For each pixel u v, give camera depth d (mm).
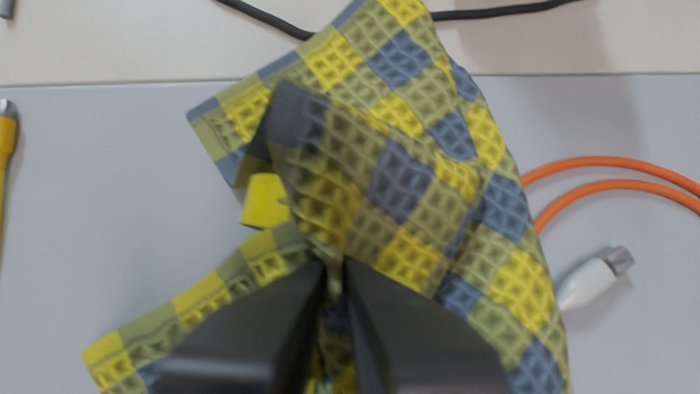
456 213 160
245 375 67
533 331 153
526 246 164
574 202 199
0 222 183
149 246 187
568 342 187
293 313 88
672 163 205
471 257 172
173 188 192
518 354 149
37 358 176
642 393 184
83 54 224
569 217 198
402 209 150
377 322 84
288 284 108
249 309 89
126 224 188
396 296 99
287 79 134
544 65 234
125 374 159
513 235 167
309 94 135
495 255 167
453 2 239
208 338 74
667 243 198
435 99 182
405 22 192
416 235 155
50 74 221
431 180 151
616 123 208
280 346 73
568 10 241
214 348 71
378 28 196
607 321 190
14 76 220
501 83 209
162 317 166
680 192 198
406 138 150
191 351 70
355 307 112
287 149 125
